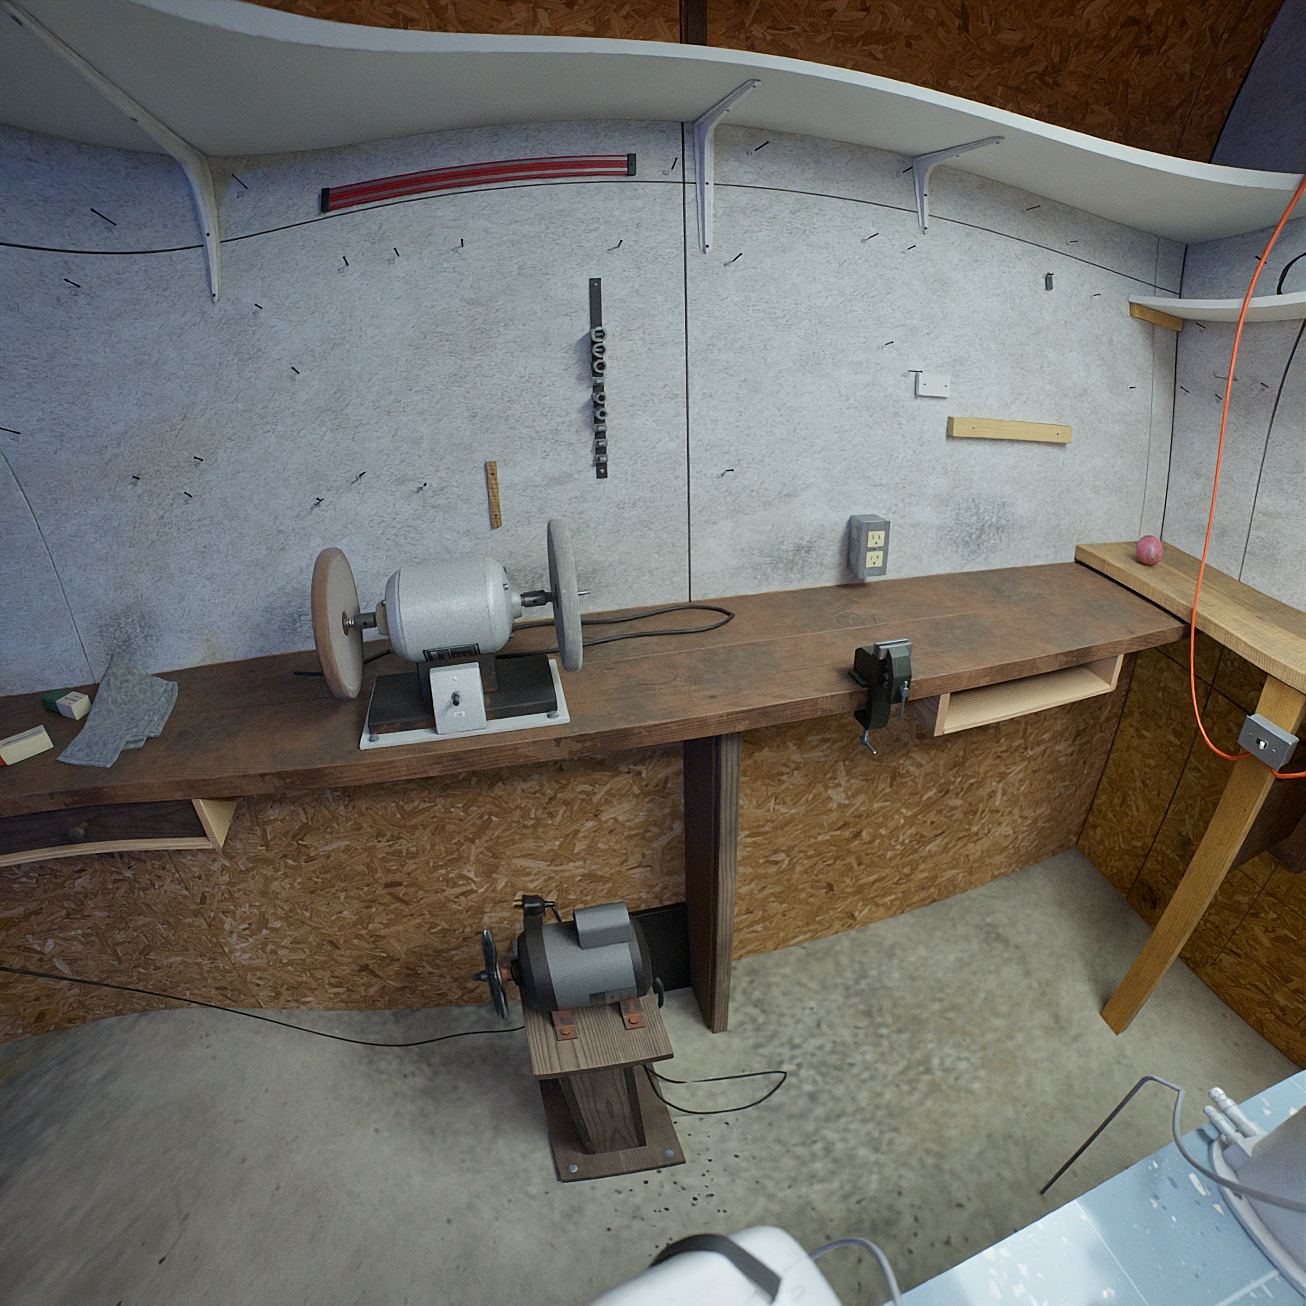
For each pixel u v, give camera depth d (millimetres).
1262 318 1029
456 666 861
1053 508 1387
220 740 827
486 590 836
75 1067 1201
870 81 656
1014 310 1164
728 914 1313
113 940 1207
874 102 715
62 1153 1067
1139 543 1314
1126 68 980
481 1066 1384
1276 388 1069
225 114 609
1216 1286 450
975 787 1684
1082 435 1329
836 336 1112
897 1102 1263
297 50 509
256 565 1009
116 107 600
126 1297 901
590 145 868
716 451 1148
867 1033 1469
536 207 899
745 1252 277
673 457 1134
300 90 574
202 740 823
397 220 844
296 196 768
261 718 886
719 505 1190
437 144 800
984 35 894
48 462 803
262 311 837
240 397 886
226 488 939
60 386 767
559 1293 883
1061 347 1224
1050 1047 1314
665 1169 1142
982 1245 924
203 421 878
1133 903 1688
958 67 909
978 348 1183
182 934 1254
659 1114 1263
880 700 946
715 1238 283
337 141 731
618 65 617
